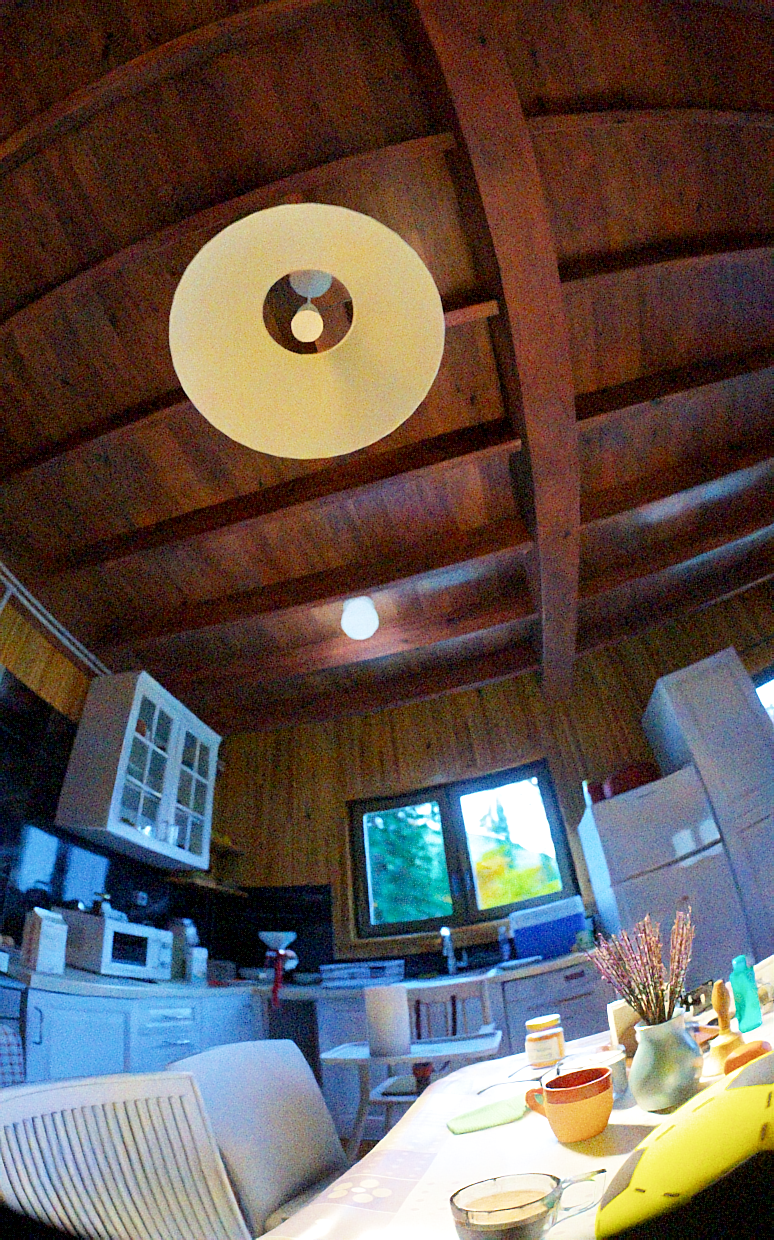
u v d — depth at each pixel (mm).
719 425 1864
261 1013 1326
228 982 1521
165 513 2030
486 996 960
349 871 2312
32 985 631
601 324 1587
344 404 1005
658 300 1517
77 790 1708
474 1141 180
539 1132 164
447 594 2426
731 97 965
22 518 2009
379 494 2022
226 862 2524
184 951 1659
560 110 1120
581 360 1678
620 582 2233
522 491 1915
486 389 1748
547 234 1150
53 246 1318
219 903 2287
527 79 1063
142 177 1224
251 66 1038
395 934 1985
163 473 1906
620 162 1211
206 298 831
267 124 1162
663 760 2075
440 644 2392
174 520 2019
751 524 2119
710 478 1847
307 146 1214
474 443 1743
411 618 2528
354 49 1020
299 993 1385
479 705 2936
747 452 1860
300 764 2996
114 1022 766
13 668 1757
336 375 1027
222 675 2637
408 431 1846
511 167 1038
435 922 1954
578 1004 1031
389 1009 768
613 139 1162
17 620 1876
